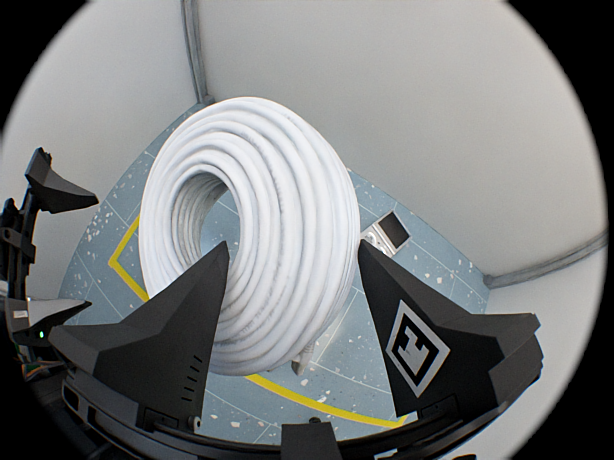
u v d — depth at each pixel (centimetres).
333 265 8.2
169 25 24.6
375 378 38.4
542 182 18.2
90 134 27.0
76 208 9.5
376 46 23.2
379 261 7.9
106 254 38.0
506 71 11.2
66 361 68.4
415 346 5.4
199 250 16.5
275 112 9.0
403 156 40.4
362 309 43.2
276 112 9.0
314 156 8.1
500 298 42.6
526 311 28.8
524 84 9.9
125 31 15.9
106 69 19.8
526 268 34.0
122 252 39.0
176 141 11.9
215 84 48.9
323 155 8.4
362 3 16.6
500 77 13.1
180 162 11.8
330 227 7.7
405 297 6.1
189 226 15.1
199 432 28.5
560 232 18.2
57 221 26.3
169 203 12.4
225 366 9.6
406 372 5.6
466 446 15.9
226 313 9.6
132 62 24.9
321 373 37.8
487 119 20.9
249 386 35.0
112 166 39.4
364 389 37.3
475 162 29.2
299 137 8.3
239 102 9.8
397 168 44.2
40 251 21.4
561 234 18.1
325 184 7.9
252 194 9.3
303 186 8.0
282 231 8.2
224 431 29.9
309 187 8.0
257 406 33.6
